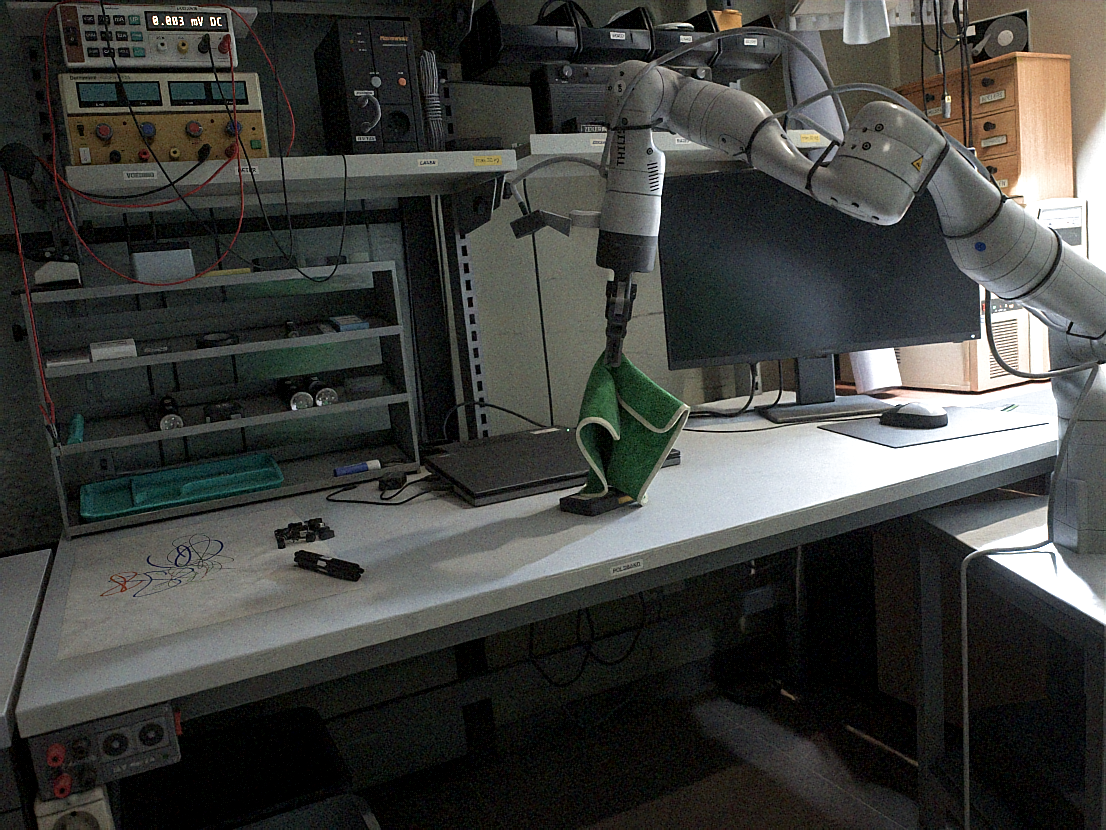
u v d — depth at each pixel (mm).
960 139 1966
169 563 1132
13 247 1265
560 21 1576
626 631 1881
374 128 1347
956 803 1298
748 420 1736
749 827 1617
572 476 1318
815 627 2122
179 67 1202
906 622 1830
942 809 1408
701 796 1731
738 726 1983
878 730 1899
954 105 1965
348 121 1332
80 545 1275
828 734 1906
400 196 1624
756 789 1734
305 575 1024
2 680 794
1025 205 1872
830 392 1777
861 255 1662
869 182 861
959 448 1316
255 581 1020
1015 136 1846
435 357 1765
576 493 1211
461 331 1740
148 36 1171
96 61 1146
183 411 1465
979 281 987
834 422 1623
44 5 1127
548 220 1111
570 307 1947
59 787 730
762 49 1723
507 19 1818
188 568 1100
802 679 2101
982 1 2073
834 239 1657
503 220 1857
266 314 1535
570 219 1110
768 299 1673
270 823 1162
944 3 1932
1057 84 1876
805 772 1773
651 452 1147
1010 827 1204
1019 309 1886
